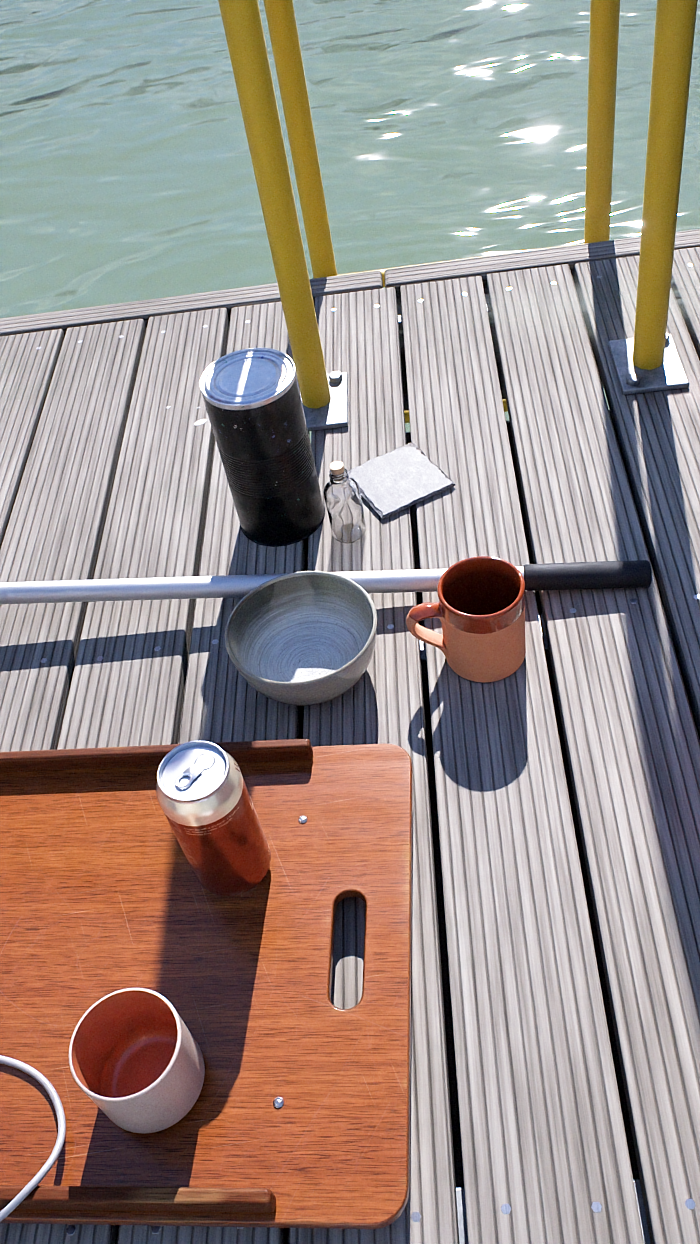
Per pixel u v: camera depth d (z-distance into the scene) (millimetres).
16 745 1088
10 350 1593
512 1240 738
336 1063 799
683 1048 807
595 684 1042
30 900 927
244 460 1142
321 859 915
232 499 1298
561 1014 835
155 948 881
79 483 1358
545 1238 736
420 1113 801
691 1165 754
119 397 1472
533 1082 804
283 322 1542
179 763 821
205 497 1328
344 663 1088
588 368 1375
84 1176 770
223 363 1140
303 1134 769
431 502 1246
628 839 927
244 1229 765
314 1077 795
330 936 868
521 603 1001
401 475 1274
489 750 1007
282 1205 740
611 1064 806
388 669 1089
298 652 1108
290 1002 835
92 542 1280
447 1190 764
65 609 1210
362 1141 761
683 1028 816
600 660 1060
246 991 846
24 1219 758
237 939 876
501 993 852
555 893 903
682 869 902
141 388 1481
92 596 1156
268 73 1085
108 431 1424
